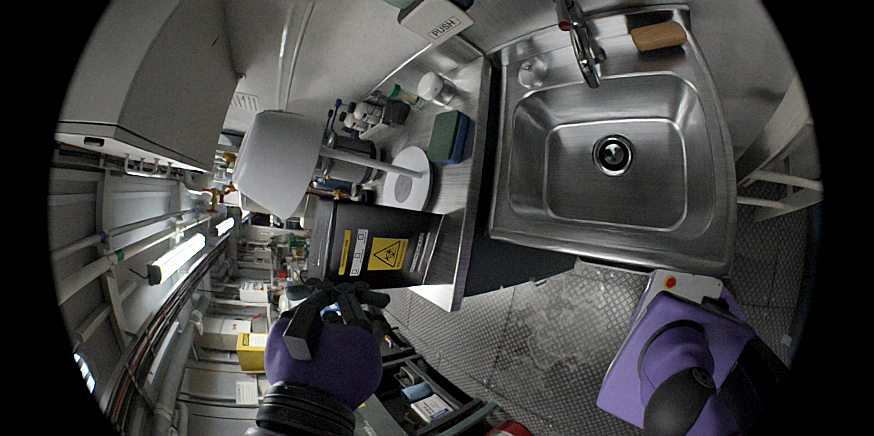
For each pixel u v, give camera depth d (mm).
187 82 182
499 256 451
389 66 469
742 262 267
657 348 198
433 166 450
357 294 189
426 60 417
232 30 243
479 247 405
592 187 352
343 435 70
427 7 181
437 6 178
